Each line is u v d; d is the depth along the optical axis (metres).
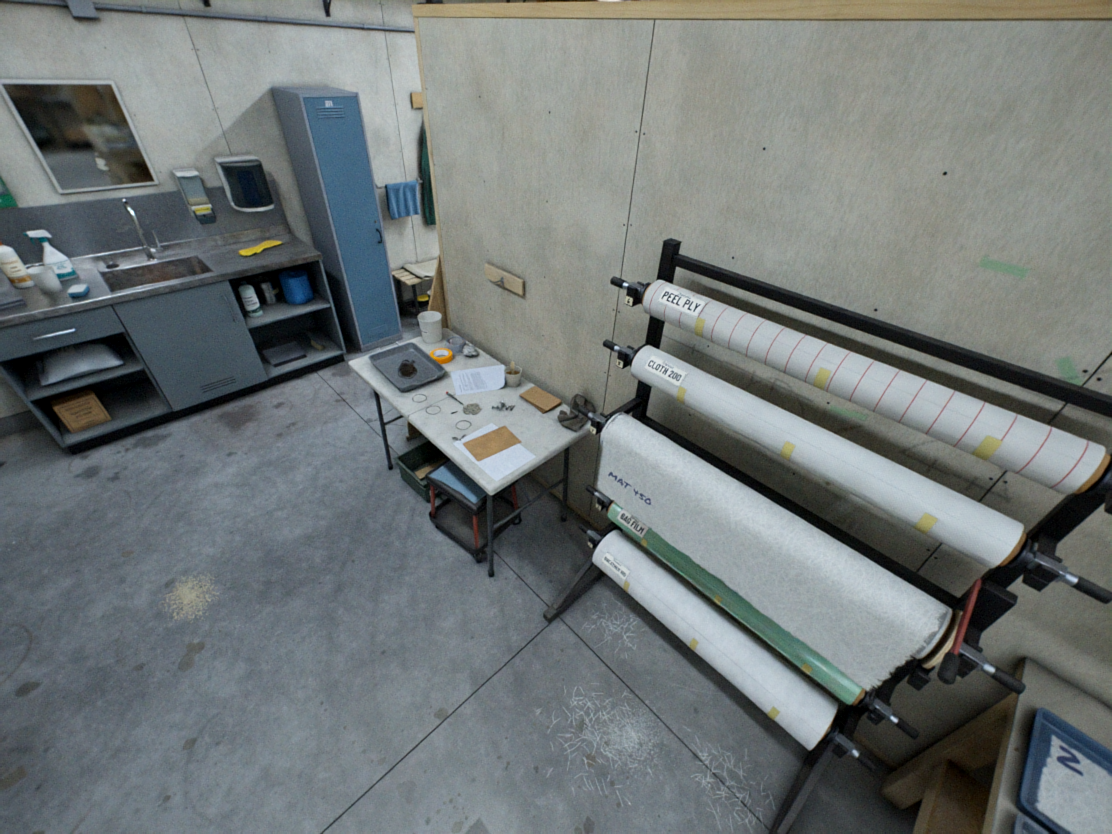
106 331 2.630
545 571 2.360
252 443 2.998
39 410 2.649
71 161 2.601
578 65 1.514
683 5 1.226
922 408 0.941
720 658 1.664
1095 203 0.871
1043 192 0.911
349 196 3.269
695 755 1.777
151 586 2.207
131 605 2.131
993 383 1.082
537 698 1.899
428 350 2.580
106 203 2.777
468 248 2.370
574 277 1.913
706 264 1.364
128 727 1.764
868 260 1.159
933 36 0.932
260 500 2.637
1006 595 1.024
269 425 3.143
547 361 2.277
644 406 1.774
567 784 1.683
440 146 2.198
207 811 1.585
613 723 1.841
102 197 2.758
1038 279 0.963
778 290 1.233
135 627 2.055
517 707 1.870
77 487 2.655
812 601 1.182
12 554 2.308
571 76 1.548
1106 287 0.902
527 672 1.976
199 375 3.054
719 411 1.289
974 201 0.983
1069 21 0.812
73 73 2.478
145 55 2.621
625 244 1.670
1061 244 0.921
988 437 0.881
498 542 2.485
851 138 1.087
